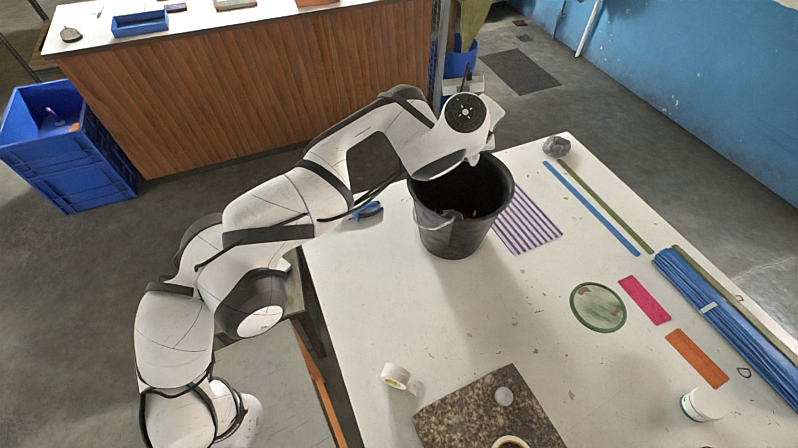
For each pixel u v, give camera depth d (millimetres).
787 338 1046
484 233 1091
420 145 641
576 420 910
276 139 2478
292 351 1096
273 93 2234
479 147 716
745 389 960
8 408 1595
